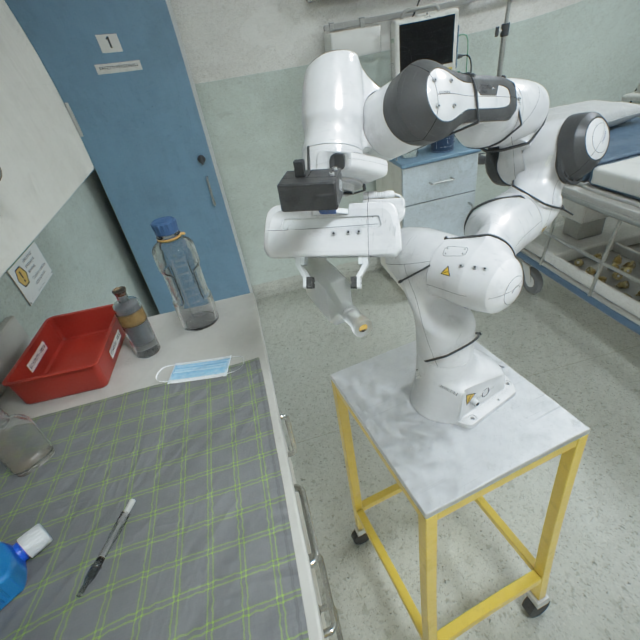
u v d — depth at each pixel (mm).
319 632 497
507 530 1230
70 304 1391
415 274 737
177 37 1651
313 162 571
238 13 2063
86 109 1684
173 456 731
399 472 795
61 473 736
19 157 614
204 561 578
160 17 1596
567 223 2323
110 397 880
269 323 2611
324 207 467
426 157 2151
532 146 797
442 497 744
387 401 941
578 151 745
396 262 767
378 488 1605
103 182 1828
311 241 599
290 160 2470
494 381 879
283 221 608
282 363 2276
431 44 2032
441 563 1367
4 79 657
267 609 522
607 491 1497
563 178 774
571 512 1450
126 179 1843
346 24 2147
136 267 2241
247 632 507
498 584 1305
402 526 1477
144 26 1599
